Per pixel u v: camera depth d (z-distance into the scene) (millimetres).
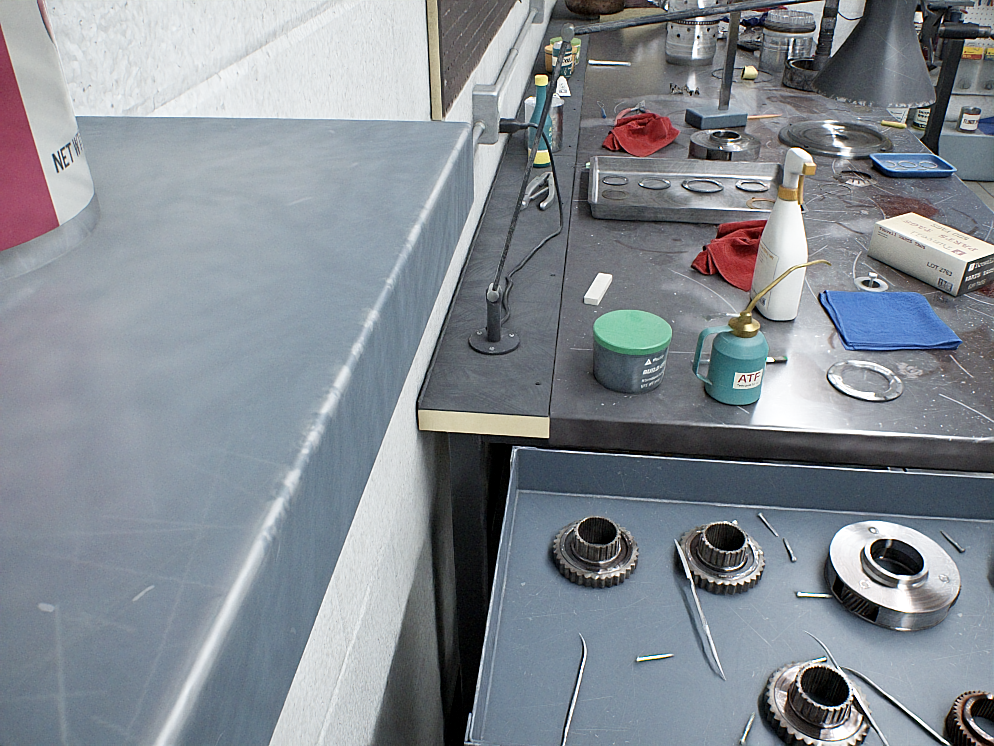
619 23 1016
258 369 107
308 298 124
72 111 142
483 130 1533
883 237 1522
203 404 101
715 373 1145
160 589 75
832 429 1104
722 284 1466
